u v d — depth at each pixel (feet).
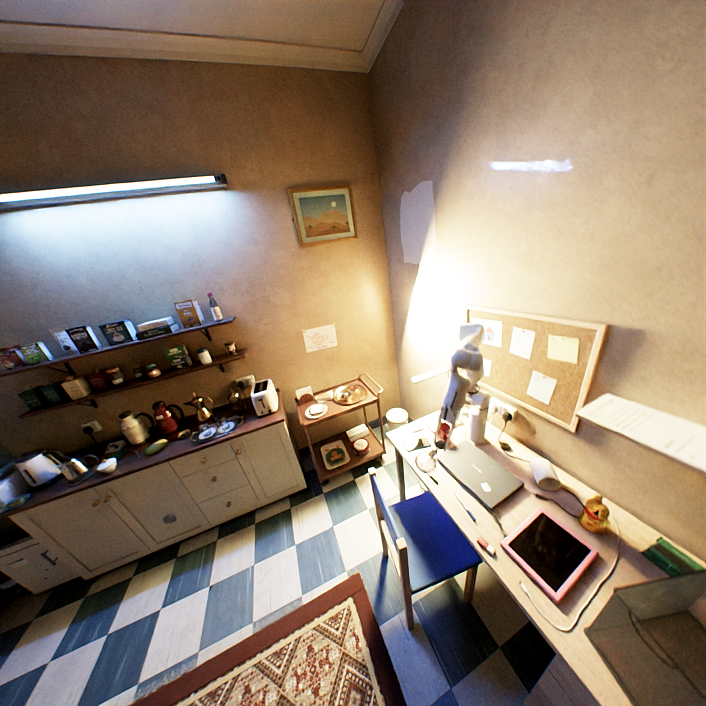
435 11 3.215
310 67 4.595
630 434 2.079
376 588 4.191
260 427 5.147
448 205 4.065
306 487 6.256
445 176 3.939
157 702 3.282
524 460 3.596
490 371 4.185
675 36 1.606
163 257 4.755
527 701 2.583
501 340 3.792
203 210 4.752
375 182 5.809
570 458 3.242
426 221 4.696
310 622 3.890
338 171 5.430
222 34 3.840
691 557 2.212
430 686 3.071
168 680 3.484
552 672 2.073
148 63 3.807
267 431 5.293
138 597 4.598
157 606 4.414
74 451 5.165
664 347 2.116
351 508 5.743
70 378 4.463
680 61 1.620
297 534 5.351
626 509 2.737
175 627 4.080
